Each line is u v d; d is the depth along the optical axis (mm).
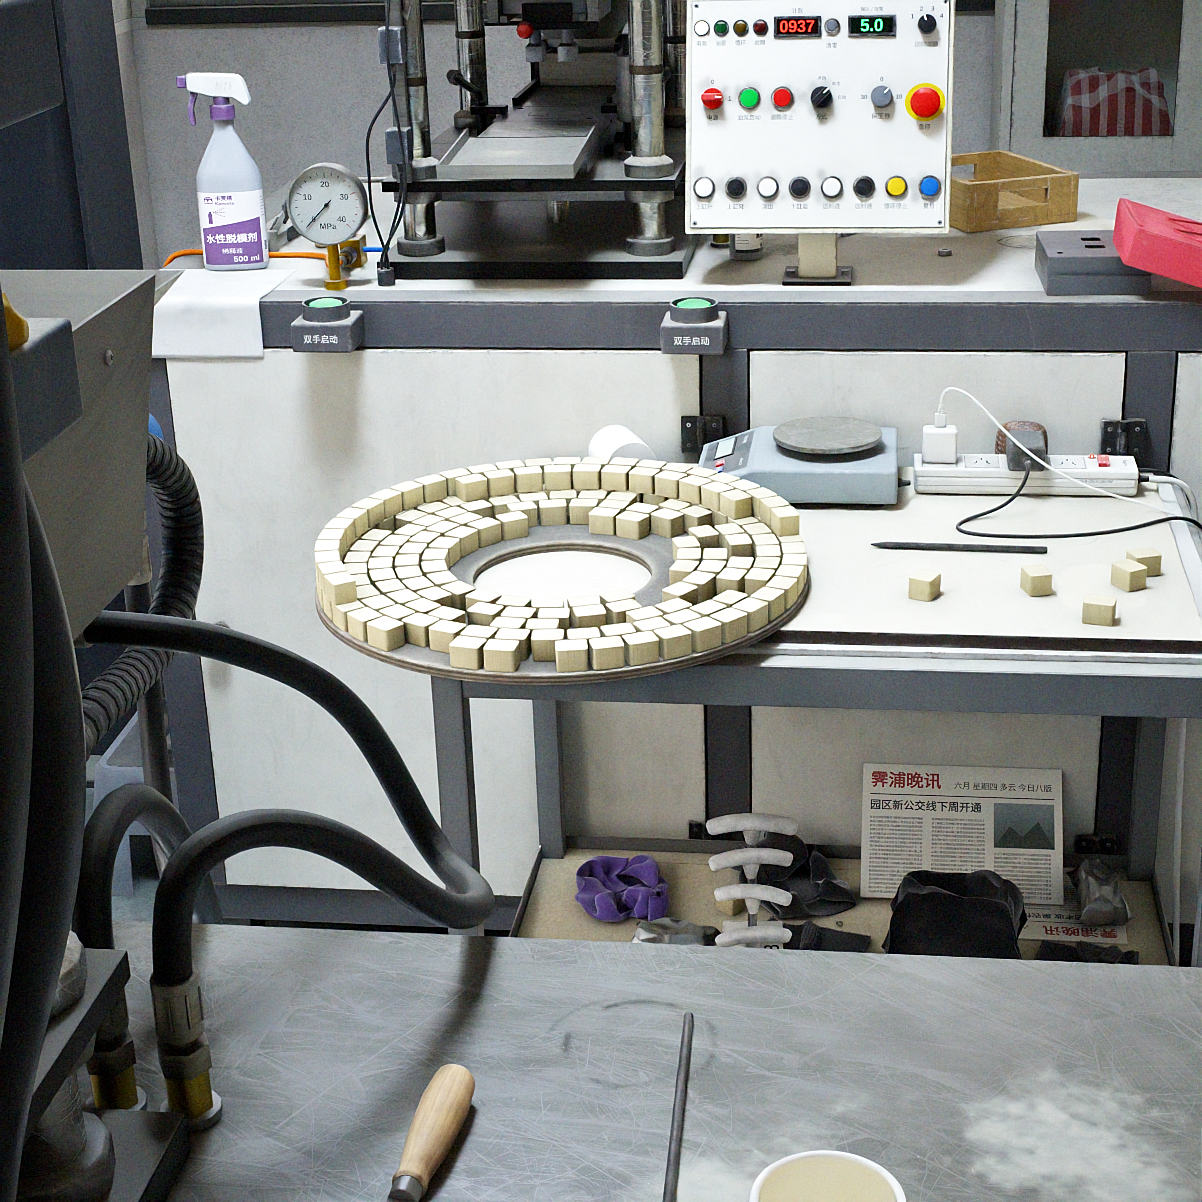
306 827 1025
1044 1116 1026
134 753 3449
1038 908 2718
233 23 4503
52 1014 900
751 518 2357
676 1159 993
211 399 2754
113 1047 1029
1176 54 4244
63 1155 937
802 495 2475
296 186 2691
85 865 1007
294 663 1187
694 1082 1061
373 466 2760
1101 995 1124
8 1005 614
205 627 1150
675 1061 1079
